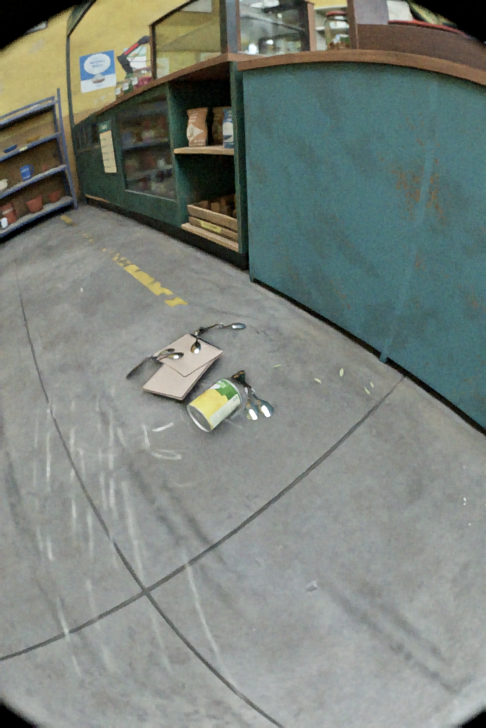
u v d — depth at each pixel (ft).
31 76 4.138
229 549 1.785
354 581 1.580
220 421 2.370
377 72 1.231
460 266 1.759
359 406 2.525
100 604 1.461
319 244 2.735
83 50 4.541
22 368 2.985
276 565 1.701
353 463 2.172
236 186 3.151
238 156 2.858
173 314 3.477
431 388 2.621
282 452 2.269
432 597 1.396
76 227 6.492
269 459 2.234
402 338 2.534
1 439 2.319
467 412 2.259
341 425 2.407
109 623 1.374
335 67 1.412
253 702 1.034
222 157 4.162
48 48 3.563
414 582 1.502
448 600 1.347
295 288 3.323
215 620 1.452
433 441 2.237
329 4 3.573
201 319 3.387
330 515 1.914
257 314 3.415
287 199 2.704
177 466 2.207
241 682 1.145
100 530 1.838
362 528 1.827
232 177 4.527
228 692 1.090
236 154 2.842
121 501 2.003
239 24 1.679
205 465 2.212
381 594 1.489
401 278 2.242
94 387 2.755
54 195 7.625
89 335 3.305
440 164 1.429
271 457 2.244
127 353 3.059
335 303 2.981
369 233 2.251
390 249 2.179
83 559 1.673
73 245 5.524
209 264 4.291
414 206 1.798
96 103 6.649
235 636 1.377
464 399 2.238
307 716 0.924
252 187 2.948
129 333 3.281
